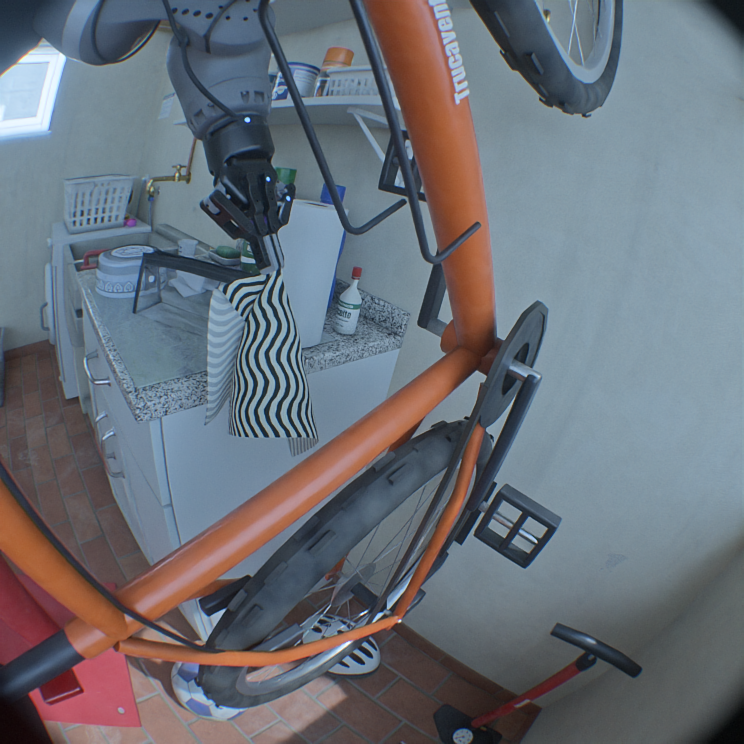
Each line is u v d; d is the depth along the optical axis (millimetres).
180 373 506
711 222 388
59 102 1137
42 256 1577
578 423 630
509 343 330
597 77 335
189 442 524
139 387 453
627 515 579
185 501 561
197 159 1301
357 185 833
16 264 1430
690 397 477
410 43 142
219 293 385
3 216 1211
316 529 335
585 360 603
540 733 597
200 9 214
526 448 707
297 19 727
